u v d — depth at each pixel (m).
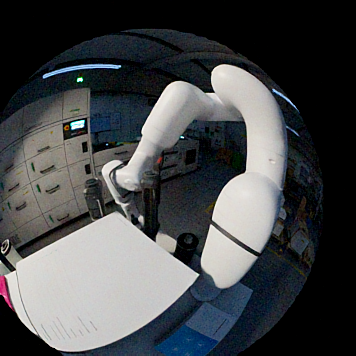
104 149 1.829
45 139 1.018
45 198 1.348
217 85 0.096
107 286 0.140
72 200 1.699
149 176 0.278
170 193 2.675
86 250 0.189
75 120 1.194
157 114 0.205
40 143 0.987
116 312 0.108
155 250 0.197
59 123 1.052
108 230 0.232
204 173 3.730
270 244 1.315
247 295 0.272
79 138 1.377
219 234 0.144
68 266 0.156
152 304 0.121
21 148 0.778
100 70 1.870
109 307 0.113
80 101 1.070
